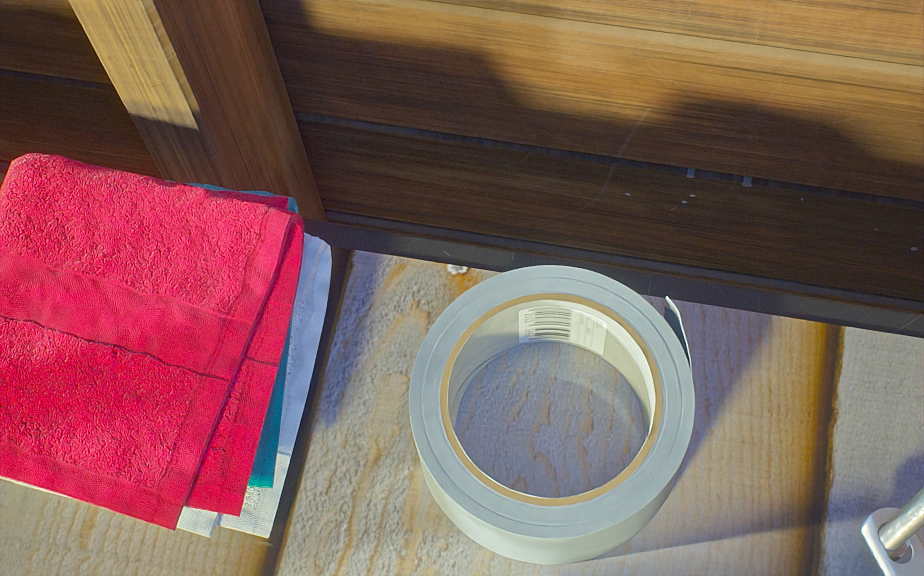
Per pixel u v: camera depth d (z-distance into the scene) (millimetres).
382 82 708
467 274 574
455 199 818
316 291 560
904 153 674
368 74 703
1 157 889
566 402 548
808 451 535
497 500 486
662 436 494
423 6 639
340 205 857
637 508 483
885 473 530
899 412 540
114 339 516
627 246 832
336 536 529
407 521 531
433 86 702
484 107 711
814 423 540
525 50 654
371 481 538
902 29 584
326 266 563
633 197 772
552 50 650
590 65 656
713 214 772
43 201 538
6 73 781
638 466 489
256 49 661
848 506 525
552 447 541
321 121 760
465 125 733
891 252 773
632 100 677
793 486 530
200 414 502
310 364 548
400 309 568
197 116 595
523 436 543
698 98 664
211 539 531
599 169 749
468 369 539
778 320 559
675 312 517
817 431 538
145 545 531
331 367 559
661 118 688
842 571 515
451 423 524
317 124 764
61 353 515
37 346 516
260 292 522
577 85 674
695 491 531
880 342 553
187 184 552
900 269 790
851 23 587
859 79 624
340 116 750
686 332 558
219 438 502
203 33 581
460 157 767
